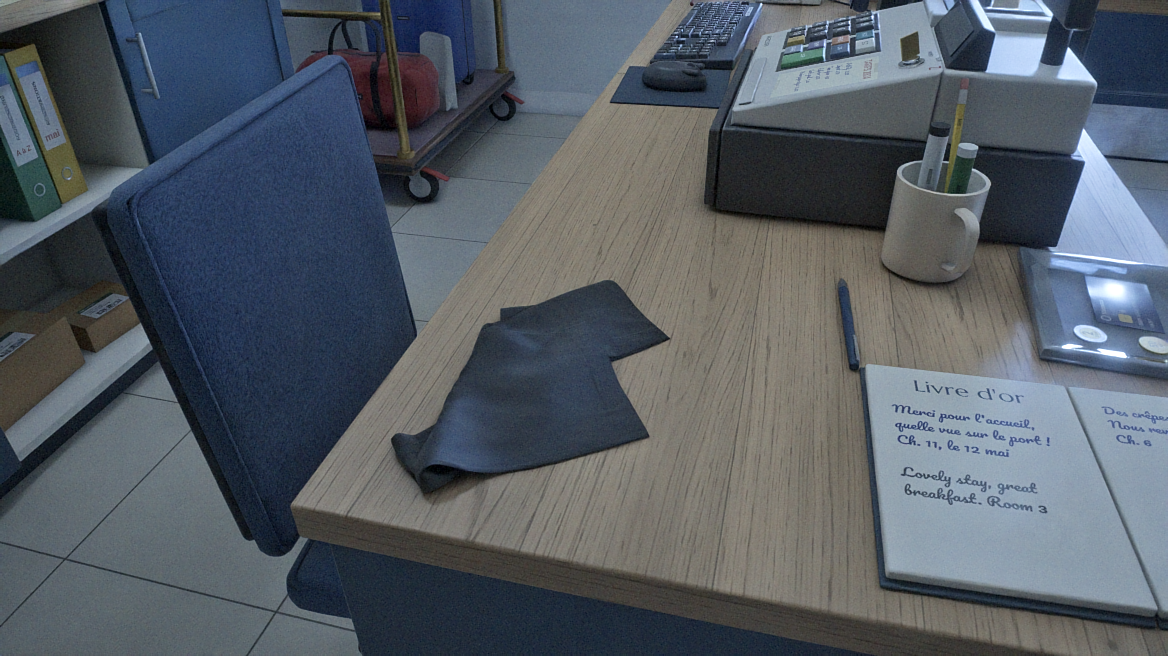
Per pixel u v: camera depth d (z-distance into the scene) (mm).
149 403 1842
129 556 1468
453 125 2789
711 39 1416
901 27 918
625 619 516
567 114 3404
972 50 740
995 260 793
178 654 1297
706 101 1196
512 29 3270
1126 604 445
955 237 725
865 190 827
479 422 589
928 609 459
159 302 678
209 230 716
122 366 1815
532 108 3430
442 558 523
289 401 847
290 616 1357
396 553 533
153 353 1960
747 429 591
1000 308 720
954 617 454
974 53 741
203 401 737
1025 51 804
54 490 1611
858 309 723
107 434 1753
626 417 602
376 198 1032
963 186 714
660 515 523
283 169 828
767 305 731
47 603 1381
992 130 767
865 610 459
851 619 457
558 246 831
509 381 625
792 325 703
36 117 1580
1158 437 557
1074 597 450
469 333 702
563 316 701
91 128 1797
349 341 965
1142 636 439
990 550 479
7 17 1394
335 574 863
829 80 819
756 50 1012
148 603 1381
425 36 2836
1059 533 488
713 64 1332
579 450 573
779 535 507
